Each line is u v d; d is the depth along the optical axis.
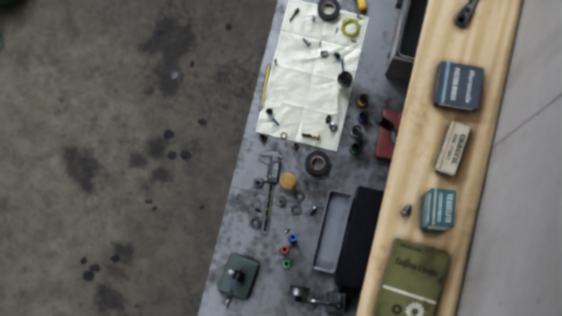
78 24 4.058
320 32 3.120
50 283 3.892
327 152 3.060
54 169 3.963
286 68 3.102
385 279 2.488
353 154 3.059
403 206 2.531
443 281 2.501
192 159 3.968
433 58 2.593
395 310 2.476
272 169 3.040
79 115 3.998
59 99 4.008
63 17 4.063
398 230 2.522
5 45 4.045
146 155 3.971
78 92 4.013
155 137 3.983
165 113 3.998
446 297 2.495
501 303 2.022
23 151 3.975
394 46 2.899
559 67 2.016
